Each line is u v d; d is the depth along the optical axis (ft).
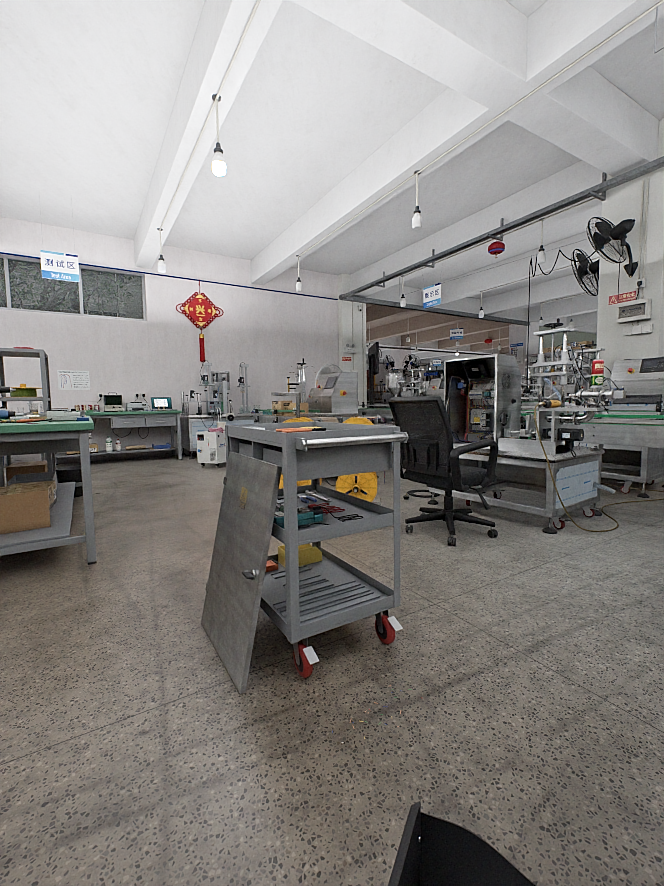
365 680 4.292
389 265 24.885
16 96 11.719
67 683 4.315
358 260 25.687
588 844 2.680
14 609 5.912
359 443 4.220
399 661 4.598
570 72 9.386
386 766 3.276
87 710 3.927
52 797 3.058
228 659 4.482
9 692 4.191
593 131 11.459
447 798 3.005
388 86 11.554
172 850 2.682
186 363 23.755
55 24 9.530
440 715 3.799
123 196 17.406
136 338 22.321
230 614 4.627
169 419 21.375
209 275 24.119
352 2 7.660
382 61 10.702
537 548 8.026
